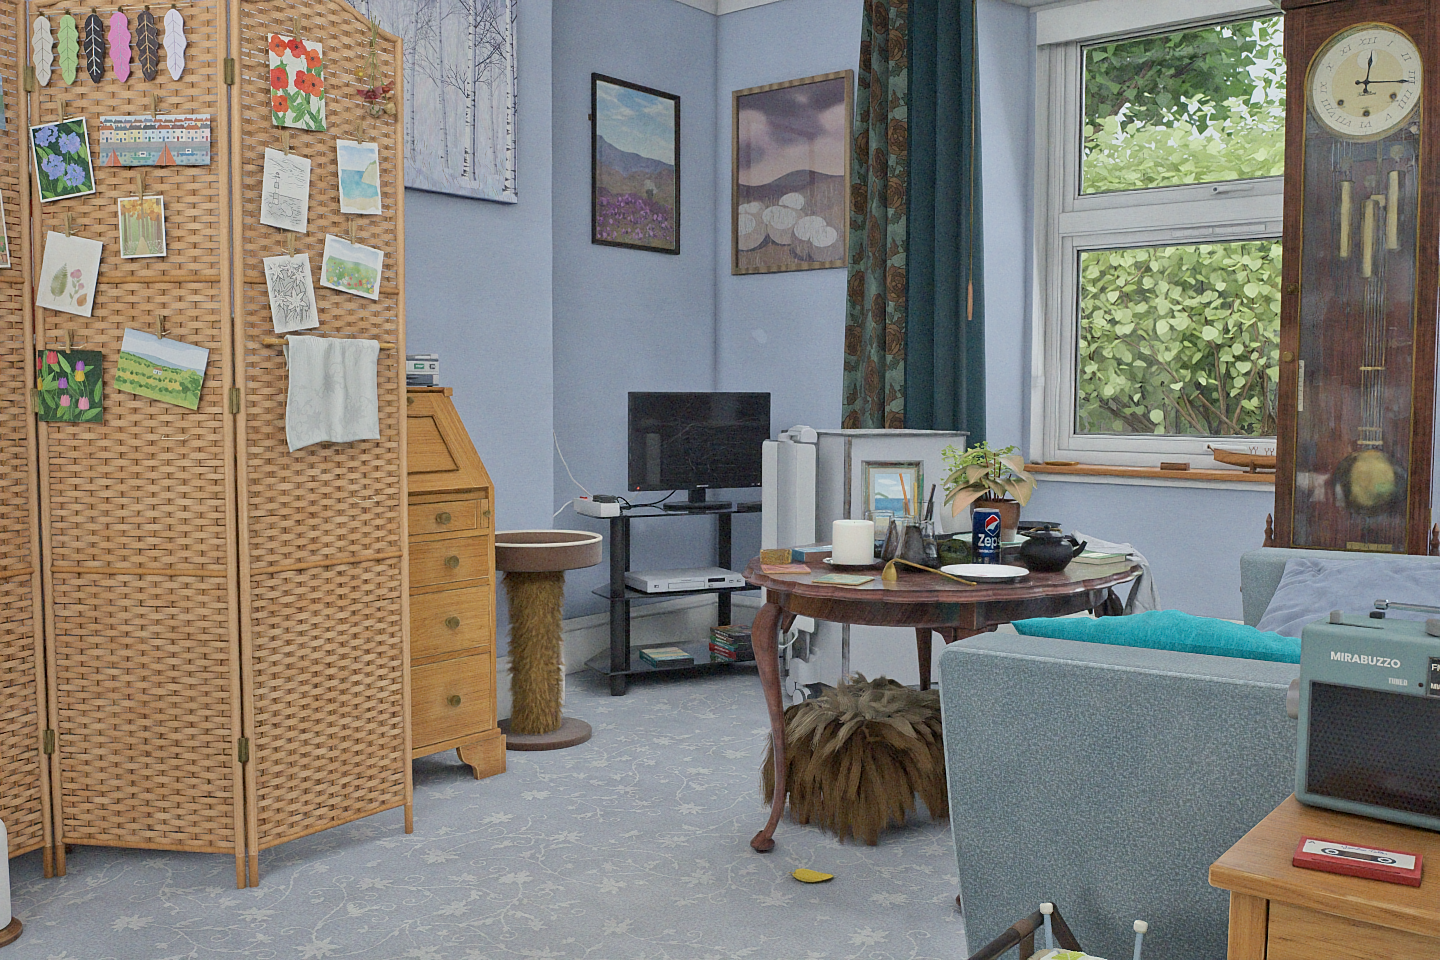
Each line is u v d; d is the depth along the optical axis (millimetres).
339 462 2656
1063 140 4971
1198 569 4600
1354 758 1204
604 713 3936
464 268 3674
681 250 4891
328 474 2630
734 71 4946
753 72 4888
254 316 2472
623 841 2802
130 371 2454
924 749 2779
